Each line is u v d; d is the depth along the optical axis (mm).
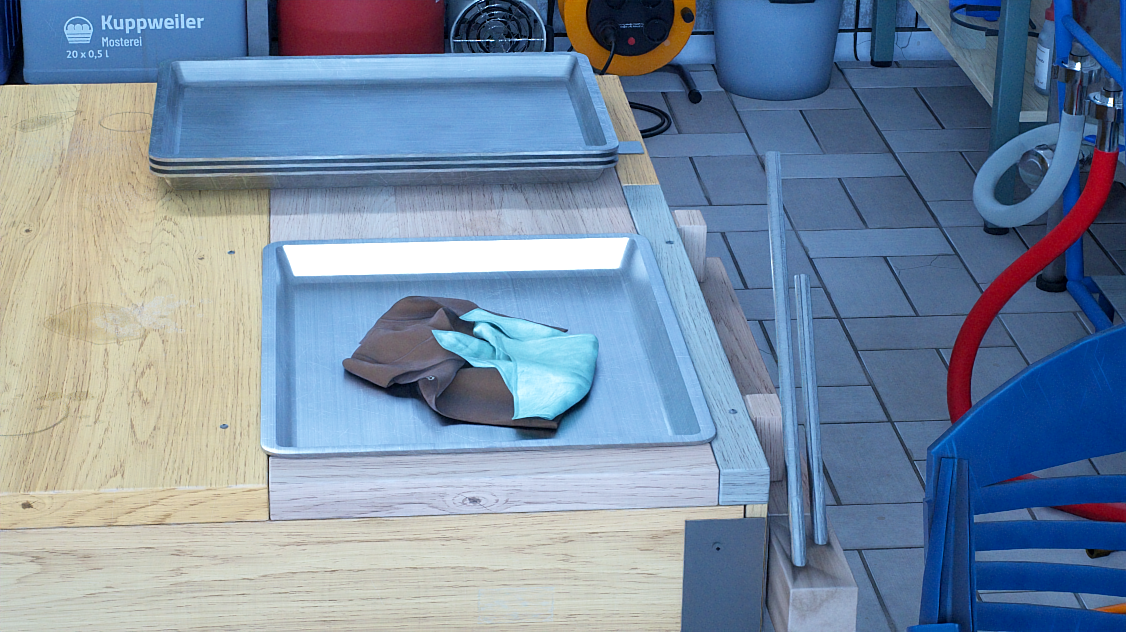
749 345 2719
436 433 2429
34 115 3141
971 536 1732
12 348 2512
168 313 2595
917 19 5316
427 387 2499
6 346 2516
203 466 2286
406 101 3149
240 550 2279
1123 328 1778
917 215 4490
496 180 2938
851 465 3601
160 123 2975
